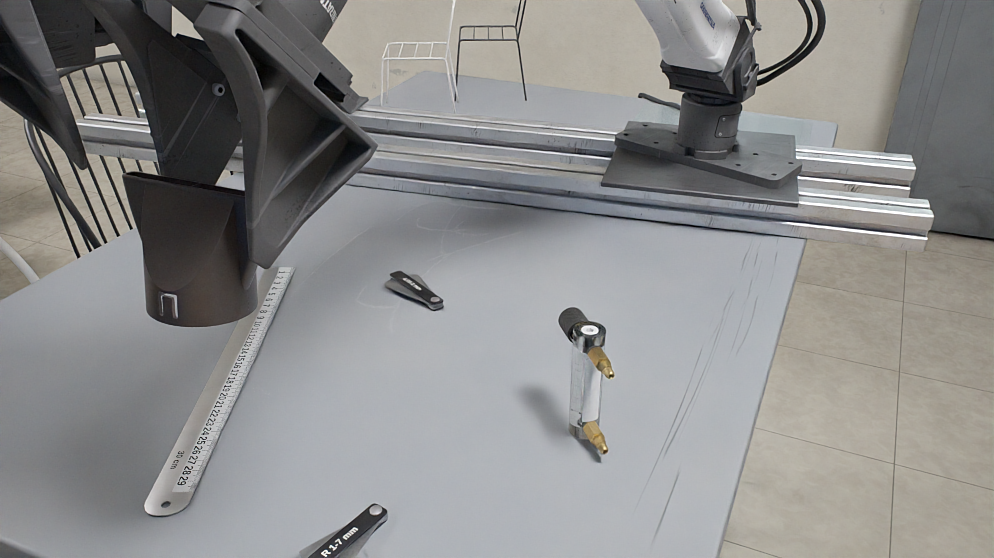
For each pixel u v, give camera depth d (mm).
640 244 855
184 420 616
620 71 2819
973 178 2390
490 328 721
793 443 1700
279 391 646
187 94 423
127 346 699
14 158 3029
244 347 693
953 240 2466
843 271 2309
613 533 521
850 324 2079
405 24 3070
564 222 899
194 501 546
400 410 625
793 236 865
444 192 953
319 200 406
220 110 441
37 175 2896
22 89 461
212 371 668
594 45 2815
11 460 581
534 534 521
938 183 2428
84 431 606
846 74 2539
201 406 627
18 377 662
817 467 1640
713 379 658
